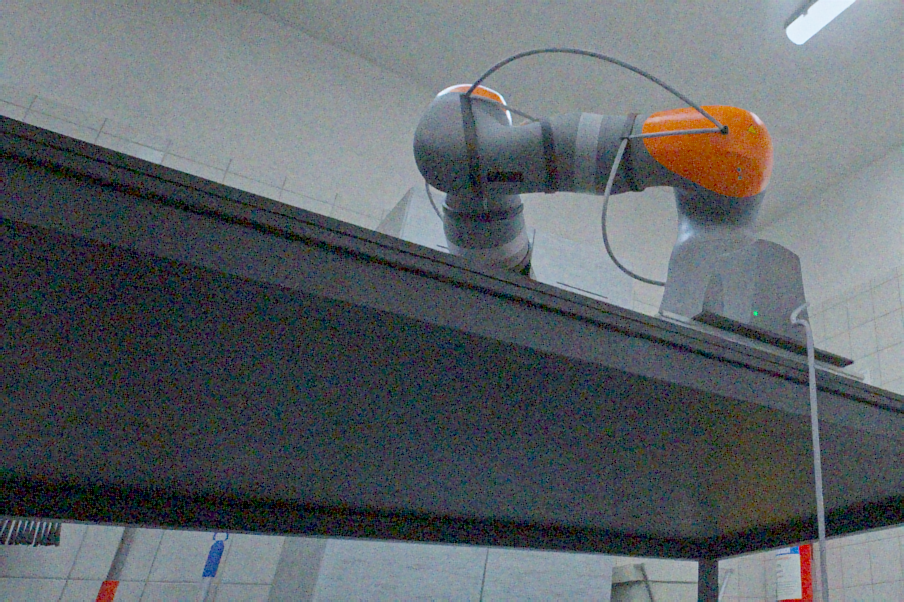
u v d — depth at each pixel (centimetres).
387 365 93.0
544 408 110.2
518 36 280.3
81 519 141.2
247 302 76.7
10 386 94.4
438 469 138.7
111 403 101.0
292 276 65.0
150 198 60.4
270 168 251.4
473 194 117.1
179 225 60.9
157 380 94.4
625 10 270.8
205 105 245.5
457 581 201.3
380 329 72.4
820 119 327.5
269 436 116.5
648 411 113.4
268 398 101.7
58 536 177.8
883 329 318.9
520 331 77.7
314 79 272.9
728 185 119.9
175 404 102.3
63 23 228.0
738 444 131.9
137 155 227.3
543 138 117.3
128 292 74.0
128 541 186.4
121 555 184.7
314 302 66.9
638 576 243.3
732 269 108.6
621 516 187.1
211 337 83.8
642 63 294.1
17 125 55.5
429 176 115.2
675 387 90.3
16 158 55.5
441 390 101.7
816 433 91.6
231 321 80.5
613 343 85.1
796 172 361.9
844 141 341.9
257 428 112.8
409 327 72.2
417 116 295.0
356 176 269.7
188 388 97.2
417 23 273.9
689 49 288.3
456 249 131.4
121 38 236.8
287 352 88.3
